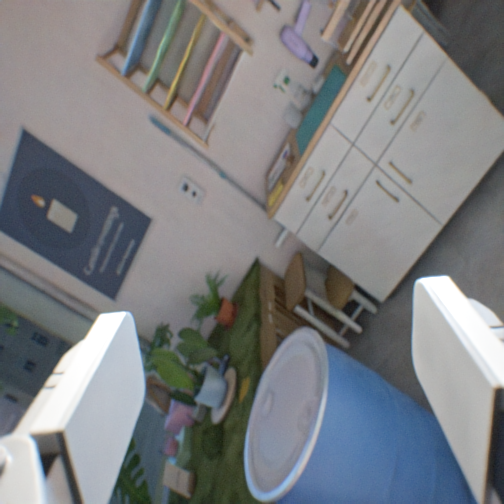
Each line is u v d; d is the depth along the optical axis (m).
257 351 1.956
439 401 0.092
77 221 2.446
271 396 1.437
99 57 1.811
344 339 2.520
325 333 2.398
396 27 1.650
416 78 1.731
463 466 0.082
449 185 1.932
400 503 1.205
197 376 2.017
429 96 1.763
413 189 1.938
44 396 0.085
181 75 2.039
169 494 2.226
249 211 2.453
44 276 2.629
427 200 1.962
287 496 1.177
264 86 2.157
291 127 2.247
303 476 1.138
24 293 2.681
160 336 2.546
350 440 1.157
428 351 0.097
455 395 0.083
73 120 2.223
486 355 0.074
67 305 2.667
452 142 1.847
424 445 1.287
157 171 2.345
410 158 1.875
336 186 1.927
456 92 1.757
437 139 1.840
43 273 2.620
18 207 2.403
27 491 0.059
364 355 2.282
